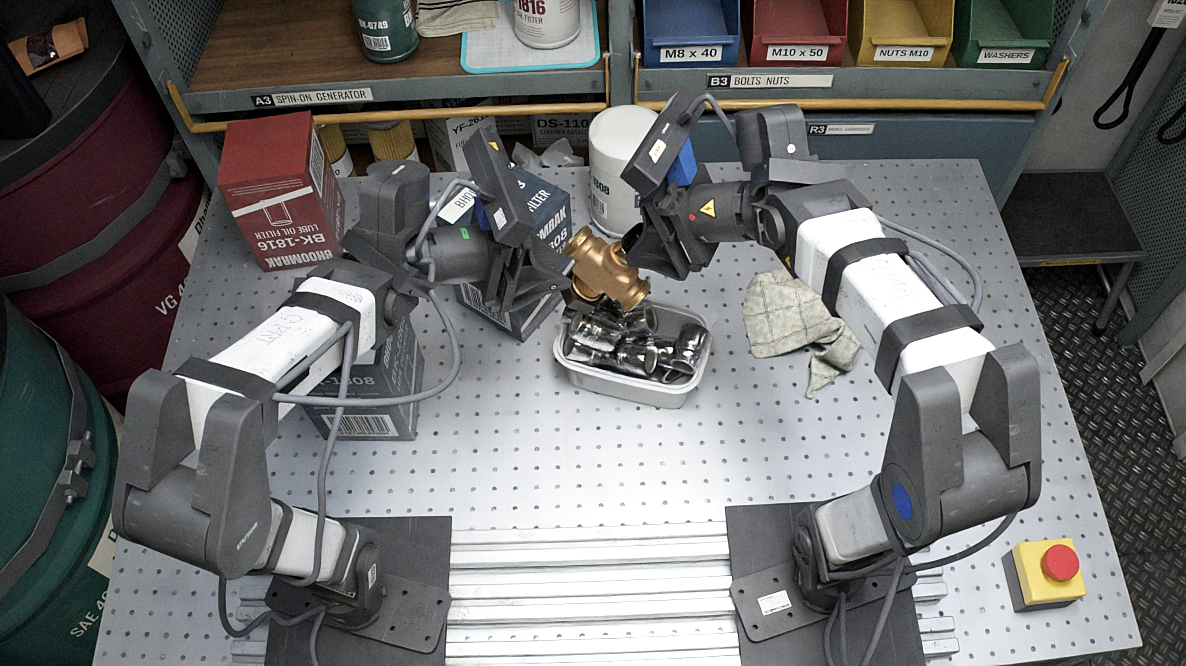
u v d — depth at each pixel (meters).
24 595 1.087
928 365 0.517
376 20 1.251
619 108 1.111
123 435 0.522
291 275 1.184
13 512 1.024
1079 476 0.991
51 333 1.458
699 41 1.246
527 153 1.684
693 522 0.934
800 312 1.105
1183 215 1.777
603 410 1.058
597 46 1.332
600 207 1.172
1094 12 1.183
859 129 1.370
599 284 0.922
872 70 1.289
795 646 0.848
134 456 0.521
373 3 1.226
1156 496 1.803
